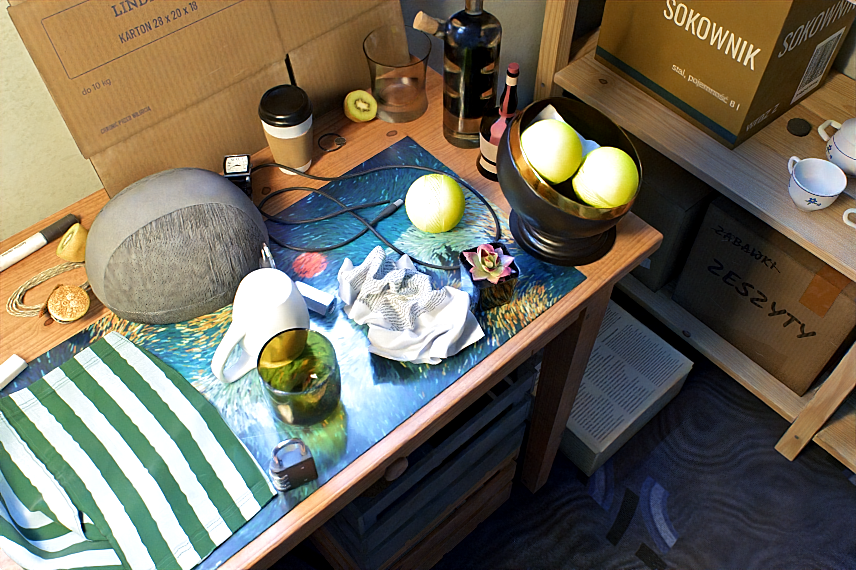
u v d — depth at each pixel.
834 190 1.328
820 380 1.612
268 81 1.044
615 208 0.886
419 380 0.873
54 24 0.846
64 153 1.000
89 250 0.871
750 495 1.592
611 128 0.969
